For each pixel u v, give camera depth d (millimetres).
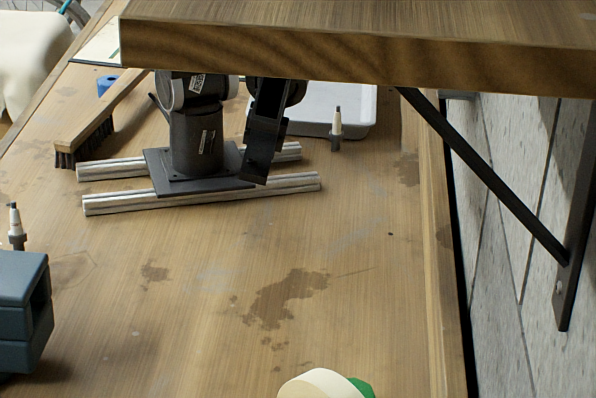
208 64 383
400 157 1440
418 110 508
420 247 1238
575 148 577
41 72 2460
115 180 1350
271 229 1260
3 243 1209
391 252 1226
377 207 1317
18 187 1324
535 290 664
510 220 782
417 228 1276
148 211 1285
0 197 1300
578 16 395
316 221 1281
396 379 1023
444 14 390
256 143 895
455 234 1164
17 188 1322
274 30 374
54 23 2672
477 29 378
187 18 376
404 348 1067
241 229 1257
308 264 1196
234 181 1307
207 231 1250
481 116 1011
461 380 889
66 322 1082
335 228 1268
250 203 1313
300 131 1473
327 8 391
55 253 1195
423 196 1292
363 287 1160
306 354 1052
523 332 708
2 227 1239
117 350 1045
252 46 378
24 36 2590
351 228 1270
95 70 1661
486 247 910
